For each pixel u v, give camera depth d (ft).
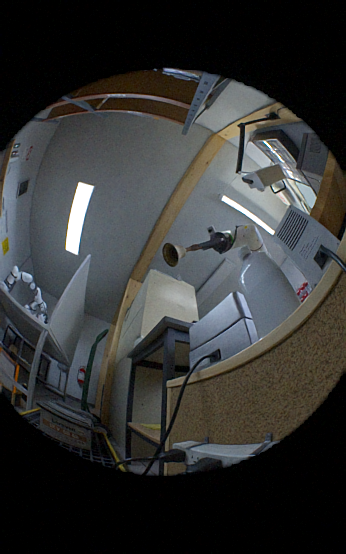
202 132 3.505
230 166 4.441
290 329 0.325
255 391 0.309
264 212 5.537
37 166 3.257
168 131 3.597
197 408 0.492
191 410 0.511
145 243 6.950
